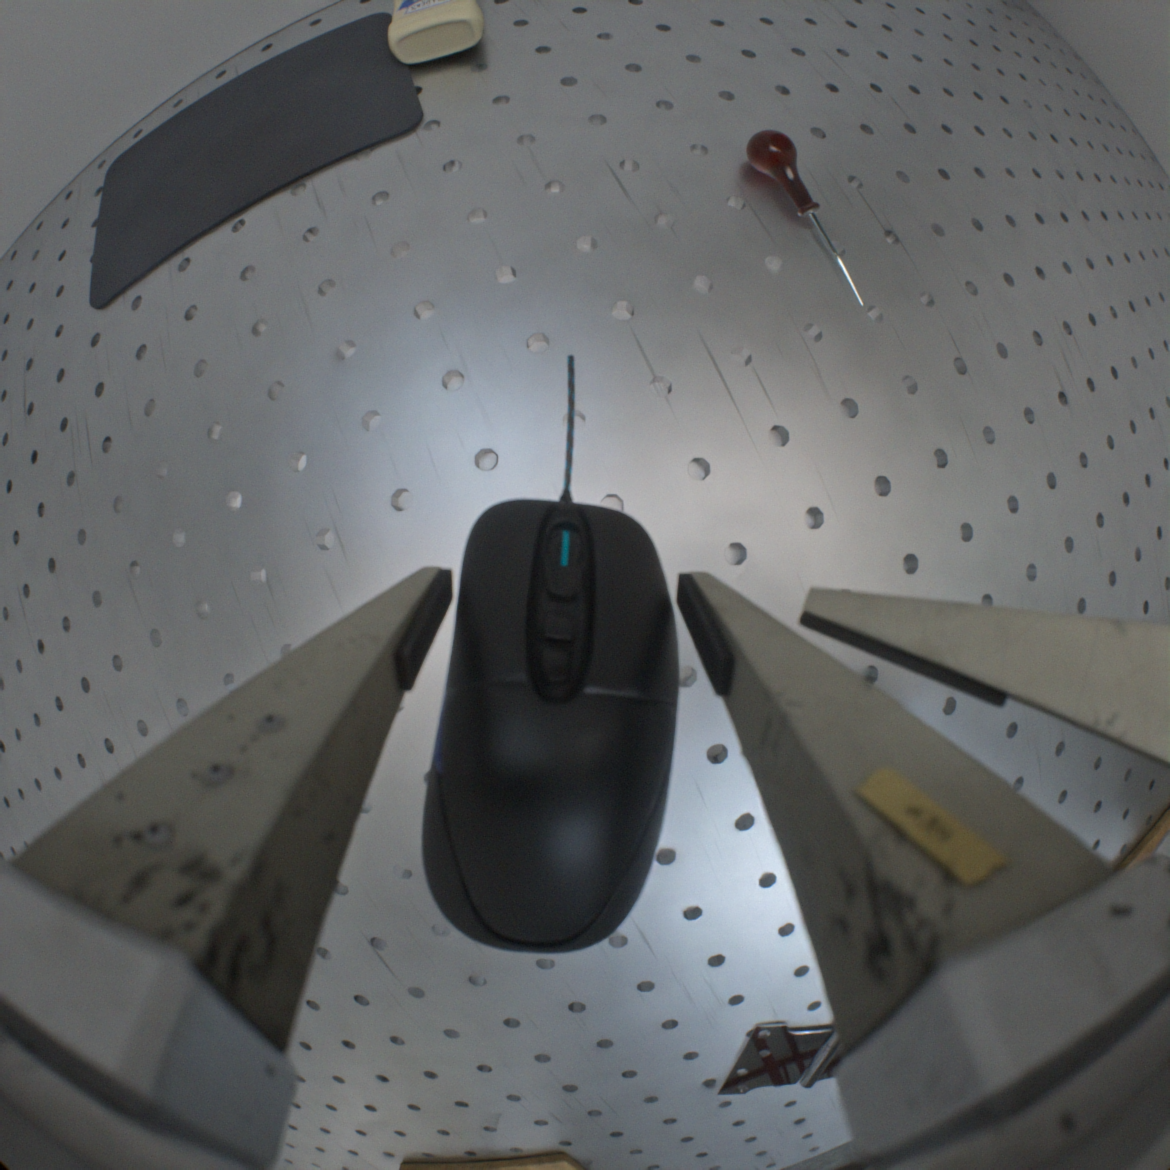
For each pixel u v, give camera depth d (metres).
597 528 0.102
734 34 0.275
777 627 0.076
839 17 0.274
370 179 0.278
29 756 0.288
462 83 0.275
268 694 0.052
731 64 0.277
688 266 0.284
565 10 0.272
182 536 0.295
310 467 0.285
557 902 0.075
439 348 0.284
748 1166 0.317
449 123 0.277
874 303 0.287
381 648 0.065
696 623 0.085
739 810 0.297
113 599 0.286
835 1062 0.303
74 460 0.281
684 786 0.296
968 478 0.292
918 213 0.284
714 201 0.283
